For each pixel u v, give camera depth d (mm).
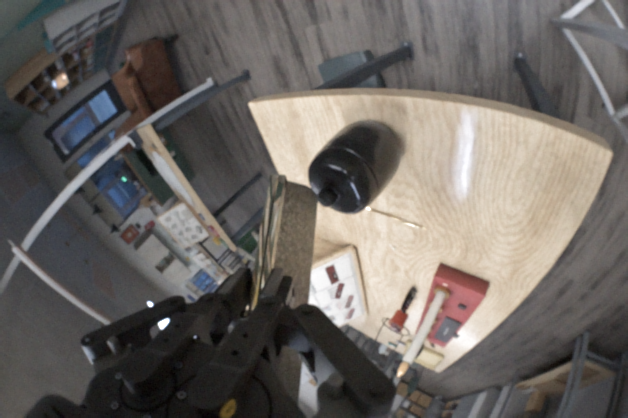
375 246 533
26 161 2455
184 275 6957
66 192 1174
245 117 1935
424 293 535
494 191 248
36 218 2092
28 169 2424
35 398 538
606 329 663
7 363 475
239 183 3128
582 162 130
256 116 458
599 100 306
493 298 374
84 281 2594
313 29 967
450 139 247
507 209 248
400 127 284
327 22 894
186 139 3238
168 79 1762
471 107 200
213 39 1379
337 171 251
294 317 97
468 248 346
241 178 2963
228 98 1865
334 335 82
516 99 622
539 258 246
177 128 3156
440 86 831
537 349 1409
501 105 186
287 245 173
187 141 3270
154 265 6054
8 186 1494
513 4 344
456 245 361
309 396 7467
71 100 3148
